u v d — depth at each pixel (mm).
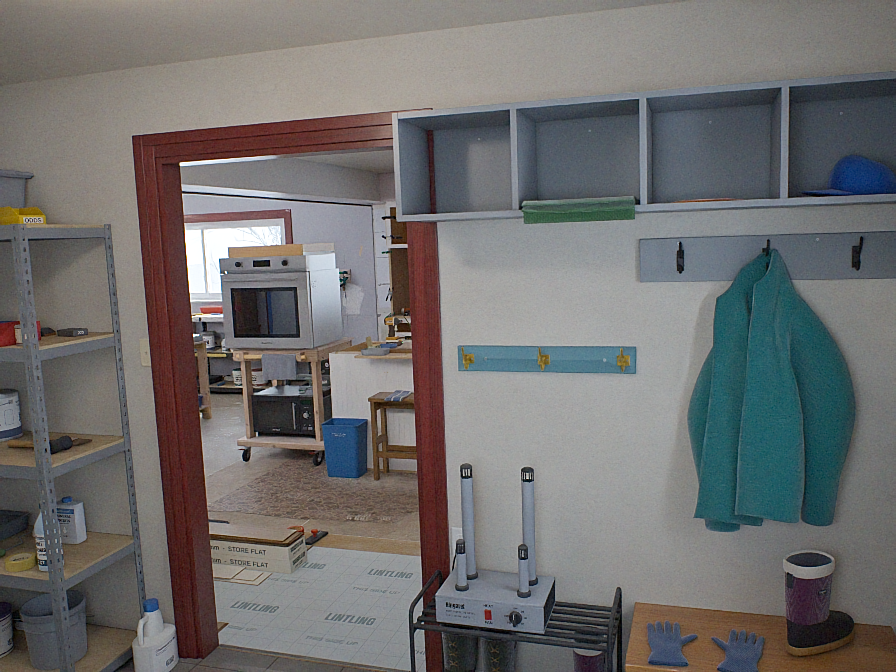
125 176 3045
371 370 5766
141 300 3102
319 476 5771
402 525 4722
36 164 3166
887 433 2359
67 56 2746
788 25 2287
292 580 3995
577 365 2596
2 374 3374
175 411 3117
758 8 2305
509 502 2755
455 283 2703
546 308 2620
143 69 2956
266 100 2821
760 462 2282
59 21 2324
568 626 2511
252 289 5903
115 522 3298
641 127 2165
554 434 2672
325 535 4587
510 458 2731
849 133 2272
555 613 2619
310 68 2754
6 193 3004
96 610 3399
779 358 2282
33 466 2795
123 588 3335
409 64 2645
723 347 2377
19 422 3256
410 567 4105
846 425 2231
